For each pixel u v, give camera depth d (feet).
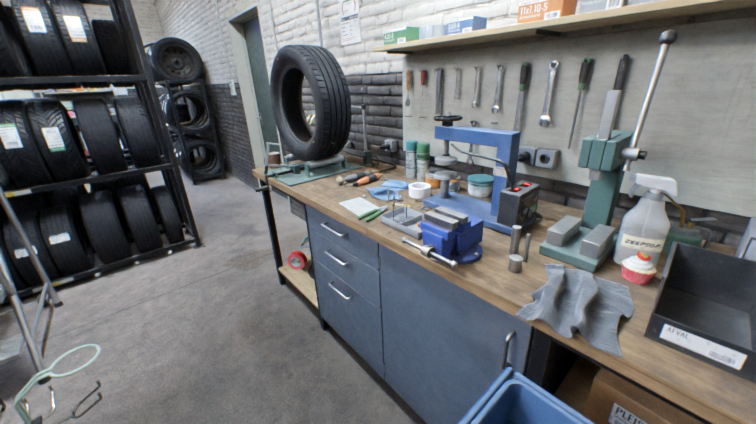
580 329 2.012
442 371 3.477
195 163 18.474
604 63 3.378
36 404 4.953
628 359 1.905
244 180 15.484
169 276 8.165
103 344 6.068
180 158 15.287
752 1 2.307
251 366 5.446
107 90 19.294
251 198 13.492
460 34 3.820
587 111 3.616
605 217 3.130
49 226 7.374
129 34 8.381
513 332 2.554
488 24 4.268
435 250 2.817
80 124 7.127
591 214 3.220
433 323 3.365
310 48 5.200
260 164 13.585
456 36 3.867
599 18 2.774
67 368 5.575
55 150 6.866
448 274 2.889
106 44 8.755
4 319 6.872
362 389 4.951
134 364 5.594
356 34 6.331
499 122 4.469
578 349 2.120
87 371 5.497
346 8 6.348
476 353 2.983
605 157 2.621
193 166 17.300
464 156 5.083
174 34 18.395
